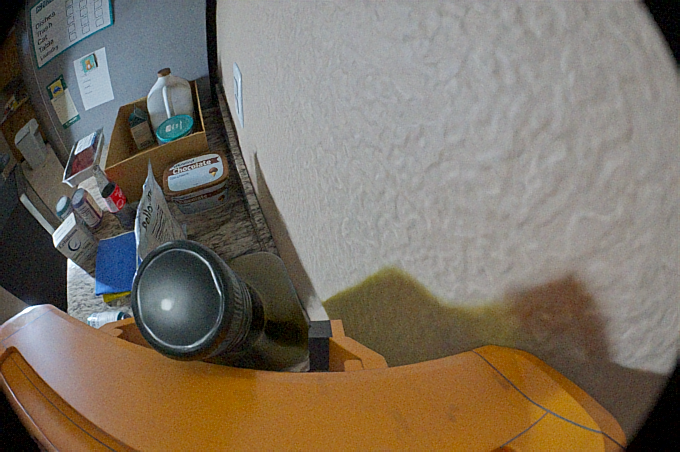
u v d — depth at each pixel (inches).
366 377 2.11
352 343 3.27
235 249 21.21
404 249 4.39
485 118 2.24
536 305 2.10
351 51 3.87
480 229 2.76
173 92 22.64
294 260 13.69
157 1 15.49
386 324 5.86
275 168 11.41
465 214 2.94
